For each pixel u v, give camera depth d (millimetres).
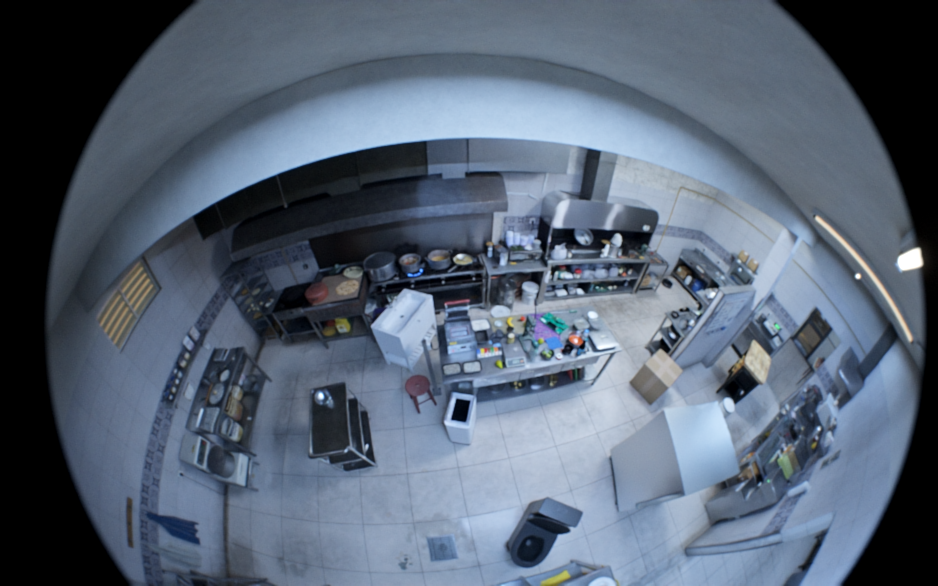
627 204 3531
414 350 3597
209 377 2138
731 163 815
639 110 657
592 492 2407
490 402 3257
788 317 2656
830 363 1553
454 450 2793
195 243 1937
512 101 631
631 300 4830
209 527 1161
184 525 755
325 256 3569
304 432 2731
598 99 632
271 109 418
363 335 3718
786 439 1605
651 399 3120
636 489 1924
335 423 2087
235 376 2329
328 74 413
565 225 3636
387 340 3093
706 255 4753
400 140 670
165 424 1164
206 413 1791
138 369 891
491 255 4114
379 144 660
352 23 169
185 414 1572
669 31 119
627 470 2177
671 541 1784
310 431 1983
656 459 1751
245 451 2143
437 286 3910
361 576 1604
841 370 1010
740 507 1411
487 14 212
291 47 166
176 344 1620
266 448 2448
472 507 2327
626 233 4445
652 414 3074
